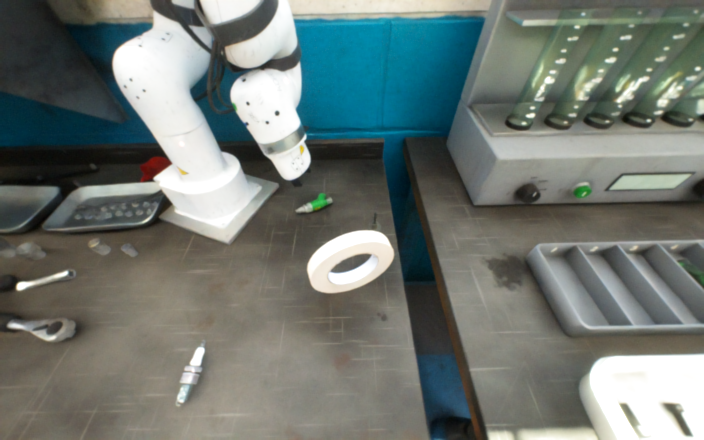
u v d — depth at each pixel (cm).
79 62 49.5
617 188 42.6
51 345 36.8
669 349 30.9
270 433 30.2
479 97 46.2
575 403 27.6
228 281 43.0
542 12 35.8
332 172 61.1
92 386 33.5
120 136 63.8
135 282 43.1
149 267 44.9
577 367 29.8
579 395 28.1
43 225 47.6
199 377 34.0
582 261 36.0
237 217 50.7
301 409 31.6
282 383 33.4
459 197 48.1
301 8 44.9
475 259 39.4
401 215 88.3
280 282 42.8
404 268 94.6
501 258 39.4
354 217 51.8
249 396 32.6
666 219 44.0
